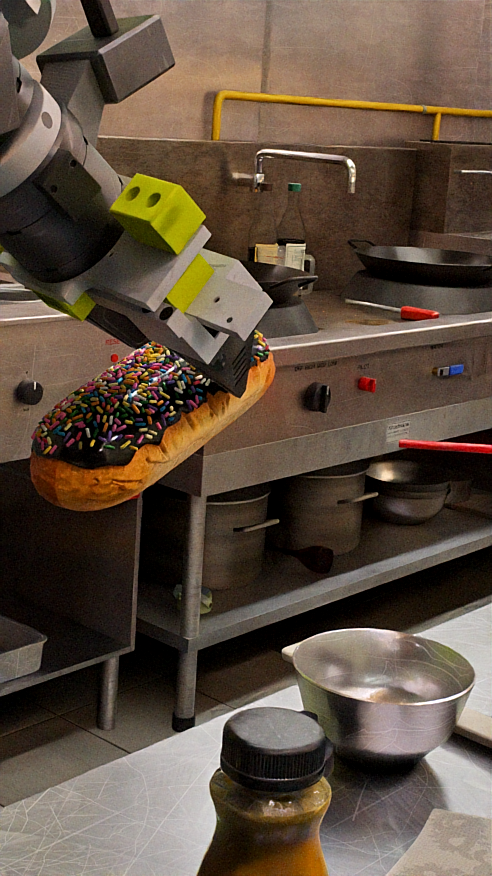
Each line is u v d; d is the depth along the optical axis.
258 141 3.569
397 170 3.851
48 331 2.334
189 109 3.360
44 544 2.814
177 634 2.671
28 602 2.862
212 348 0.559
